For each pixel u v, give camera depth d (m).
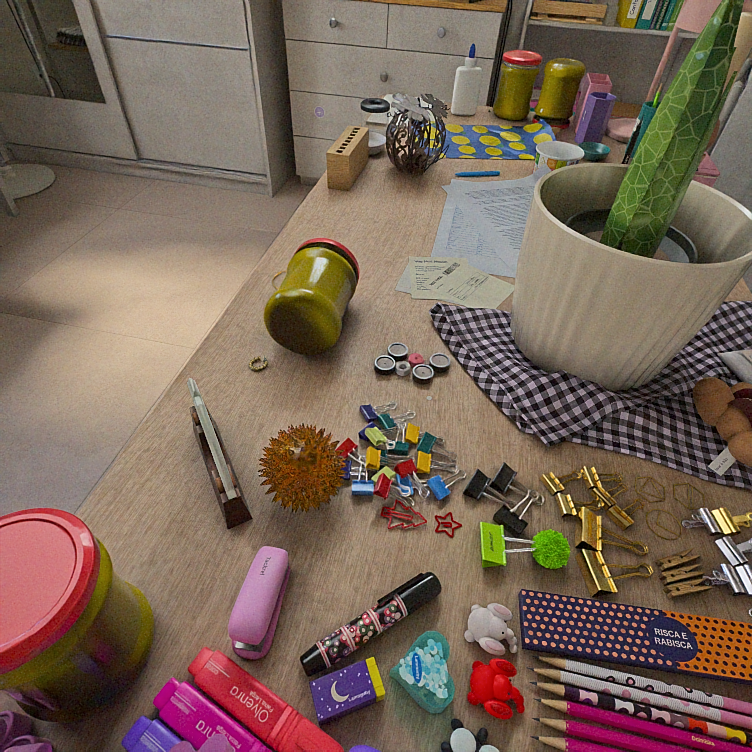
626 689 0.330
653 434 0.491
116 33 2.098
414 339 0.585
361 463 0.447
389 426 0.481
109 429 1.400
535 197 0.472
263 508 0.422
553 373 0.520
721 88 0.397
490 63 1.955
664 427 0.495
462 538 0.409
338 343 0.575
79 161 2.562
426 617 0.364
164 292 1.863
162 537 0.401
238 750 0.295
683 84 0.387
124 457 0.454
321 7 1.950
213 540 0.401
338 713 0.308
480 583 0.383
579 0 1.968
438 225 0.781
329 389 0.523
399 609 0.351
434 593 0.363
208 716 0.307
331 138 2.302
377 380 0.535
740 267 0.408
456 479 0.444
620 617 0.359
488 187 0.883
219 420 0.488
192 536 0.402
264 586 0.340
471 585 0.382
